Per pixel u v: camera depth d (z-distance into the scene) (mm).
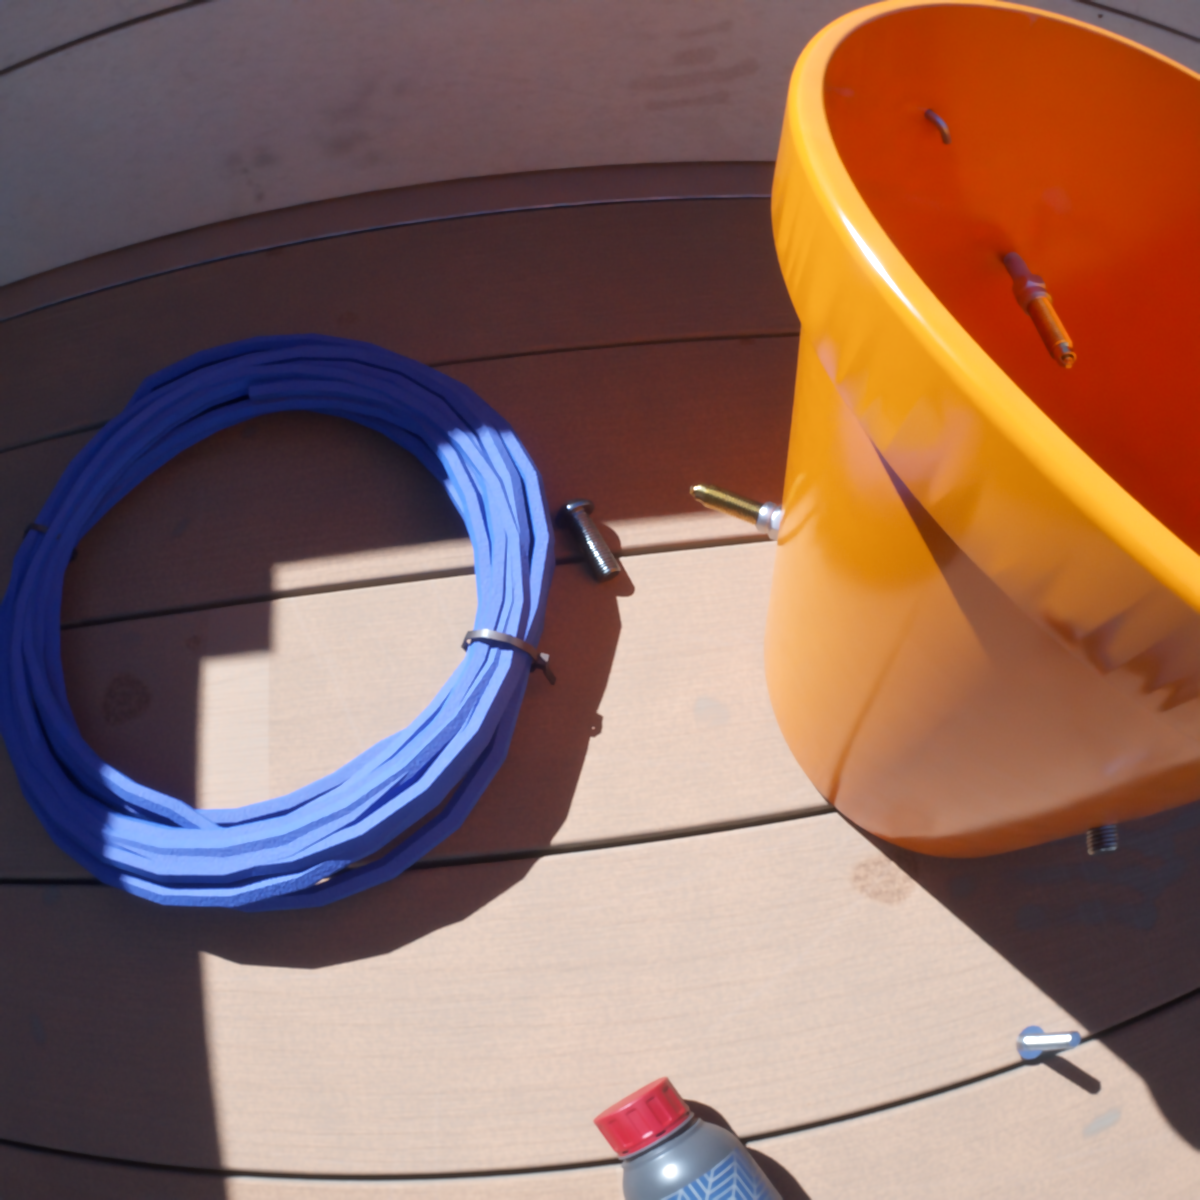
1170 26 417
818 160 152
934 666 210
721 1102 319
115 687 401
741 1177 268
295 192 544
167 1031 328
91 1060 318
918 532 181
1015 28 213
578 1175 306
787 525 288
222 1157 303
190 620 417
